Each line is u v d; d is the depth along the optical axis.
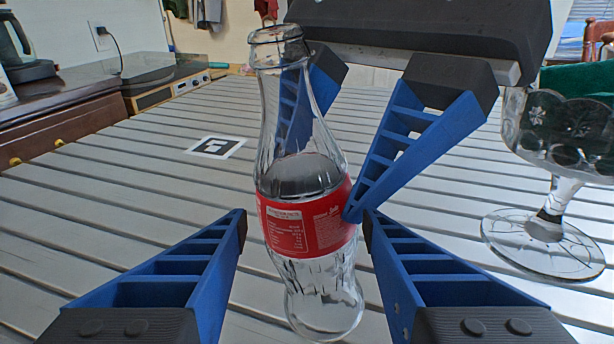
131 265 0.368
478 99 0.120
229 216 0.128
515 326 0.068
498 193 0.484
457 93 0.122
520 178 0.520
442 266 0.097
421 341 0.071
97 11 1.253
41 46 1.090
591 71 0.323
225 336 0.292
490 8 0.111
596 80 0.321
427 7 0.127
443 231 0.415
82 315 0.073
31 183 0.541
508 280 0.342
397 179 0.138
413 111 0.129
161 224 0.431
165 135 0.692
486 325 0.070
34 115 0.717
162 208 0.463
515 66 0.116
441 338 0.067
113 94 0.888
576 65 0.331
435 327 0.069
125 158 0.600
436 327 0.069
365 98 0.898
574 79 0.329
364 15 0.147
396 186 0.142
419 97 0.145
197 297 0.078
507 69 0.117
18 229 0.426
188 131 0.709
